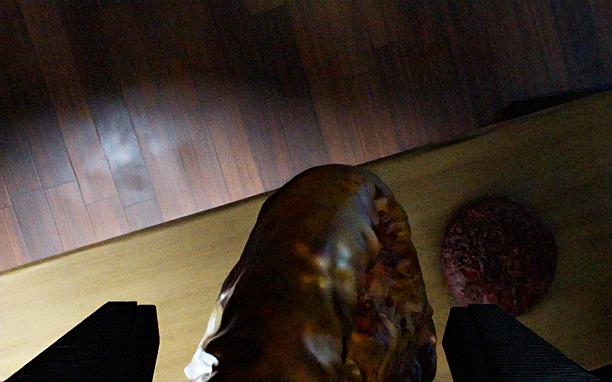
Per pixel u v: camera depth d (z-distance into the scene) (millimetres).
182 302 341
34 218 1147
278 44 1107
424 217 335
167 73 1115
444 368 345
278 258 50
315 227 52
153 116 1124
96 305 342
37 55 1112
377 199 65
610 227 335
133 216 1145
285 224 54
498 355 59
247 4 1099
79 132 1128
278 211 57
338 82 1114
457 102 1117
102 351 57
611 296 339
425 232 336
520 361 59
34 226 1149
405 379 66
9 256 1156
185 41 1108
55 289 341
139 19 1104
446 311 341
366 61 1109
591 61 1106
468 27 1101
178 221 339
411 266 72
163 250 338
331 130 1124
